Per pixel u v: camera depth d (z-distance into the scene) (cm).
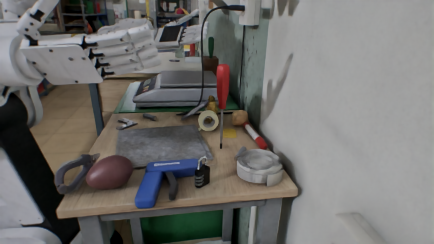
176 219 106.9
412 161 27.2
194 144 65.0
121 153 59.4
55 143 228.7
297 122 52.5
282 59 58.3
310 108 47.2
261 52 71.9
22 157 76.6
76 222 90.4
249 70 83.9
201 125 72.7
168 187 49.3
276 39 61.2
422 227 26.4
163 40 81.6
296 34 51.3
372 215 33.2
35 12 31.6
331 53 40.3
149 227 106.0
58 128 257.4
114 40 36.4
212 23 154.1
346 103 37.3
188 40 80.1
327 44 41.2
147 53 40.2
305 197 50.5
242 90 93.5
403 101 28.0
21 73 37.5
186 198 46.6
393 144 29.5
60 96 350.9
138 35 37.0
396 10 28.4
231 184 50.9
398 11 28.1
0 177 75.5
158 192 46.6
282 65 58.5
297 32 50.9
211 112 72.1
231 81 110.6
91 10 626.8
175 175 51.5
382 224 31.6
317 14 43.7
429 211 25.6
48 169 84.6
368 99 33.0
